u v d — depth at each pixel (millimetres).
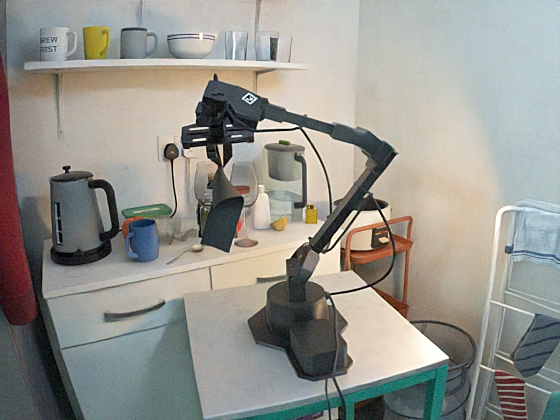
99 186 920
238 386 658
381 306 983
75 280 810
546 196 1175
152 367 951
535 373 1032
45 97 971
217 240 964
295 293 813
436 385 785
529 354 1040
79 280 813
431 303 1570
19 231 531
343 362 722
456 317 1484
